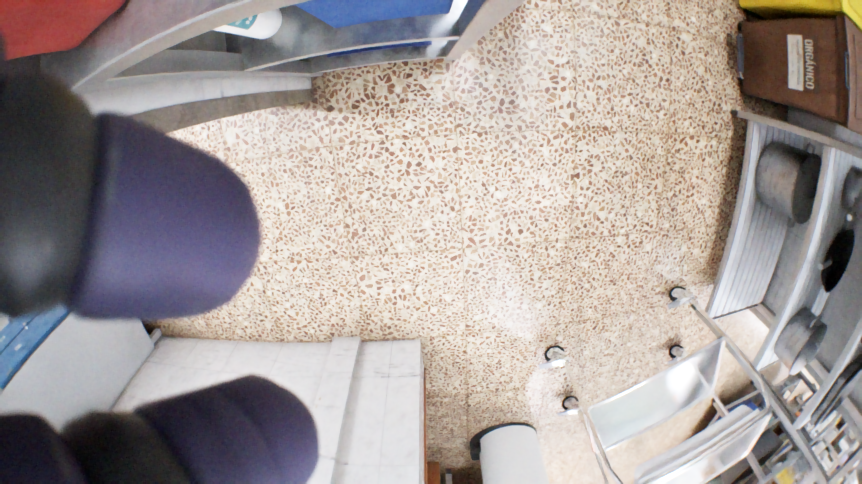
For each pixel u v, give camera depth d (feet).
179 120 1.249
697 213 3.863
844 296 2.242
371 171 3.578
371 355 4.315
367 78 3.164
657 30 2.885
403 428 3.249
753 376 2.930
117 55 0.456
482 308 4.364
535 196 3.738
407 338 4.550
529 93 3.258
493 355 4.734
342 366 4.010
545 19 2.918
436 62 3.118
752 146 2.982
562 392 5.205
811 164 2.284
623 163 3.577
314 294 4.221
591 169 3.609
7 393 1.198
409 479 2.684
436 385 4.979
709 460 2.353
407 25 1.533
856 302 1.981
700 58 2.977
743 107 3.194
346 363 4.058
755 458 4.010
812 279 2.370
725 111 3.242
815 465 1.380
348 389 3.663
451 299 4.289
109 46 0.442
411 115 3.341
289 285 4.159
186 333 4.552
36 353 1.872
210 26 0.527
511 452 4.943
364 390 3.762
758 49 2.460
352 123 3.354
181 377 3.784
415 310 4.349
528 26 2.956
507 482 4.458
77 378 2.486
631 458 6.766
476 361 4.774
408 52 2.671
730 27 2.734
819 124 2.512
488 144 3.485
